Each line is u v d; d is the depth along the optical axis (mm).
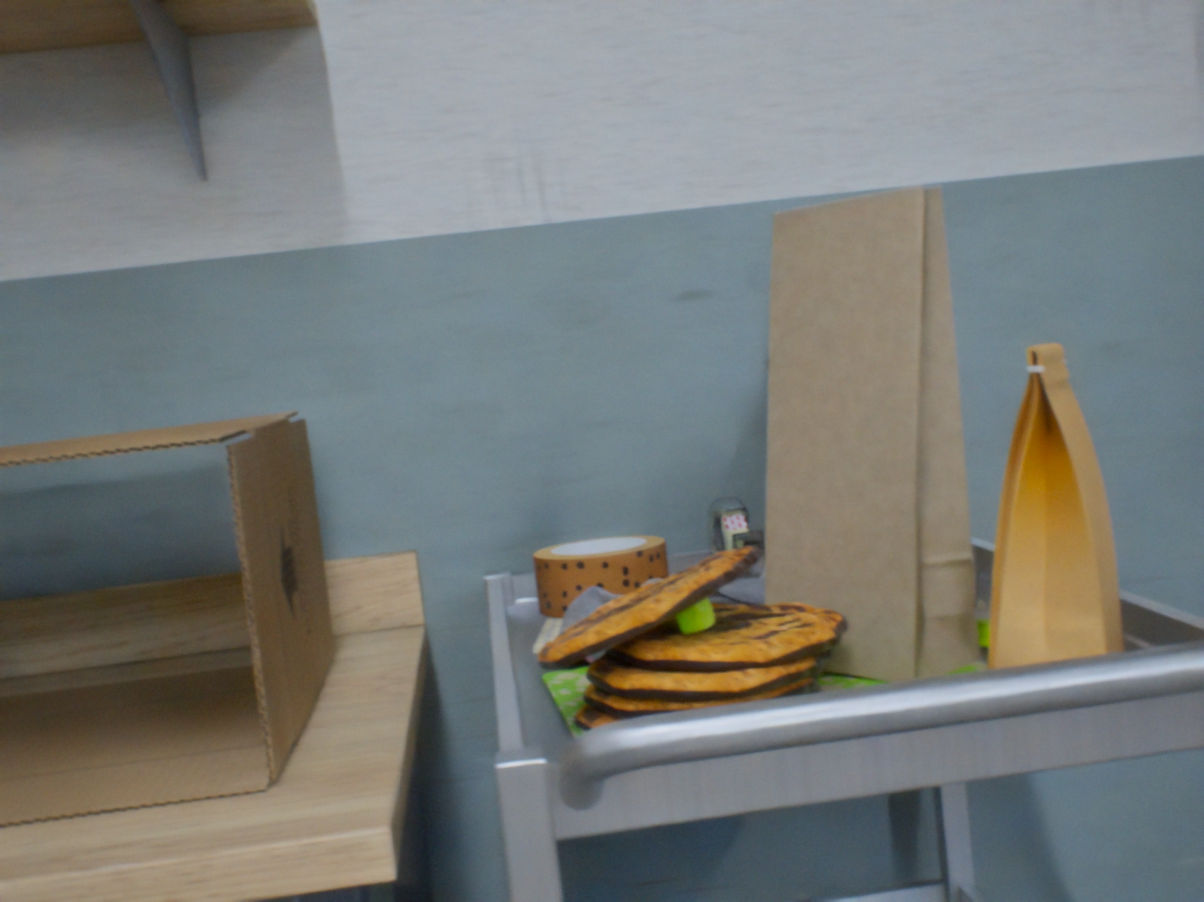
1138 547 1421
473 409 1350
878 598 858
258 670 848
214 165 1313
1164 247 1403
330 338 1333
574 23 1336
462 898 1380
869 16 1361
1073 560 752
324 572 1218
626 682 779
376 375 1339
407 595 1336
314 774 879
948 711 619
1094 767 1432
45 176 1300
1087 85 1386
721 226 1360
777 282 929
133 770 923
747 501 1380
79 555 1324
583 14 1336
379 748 922
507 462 1356
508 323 1347
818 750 702
